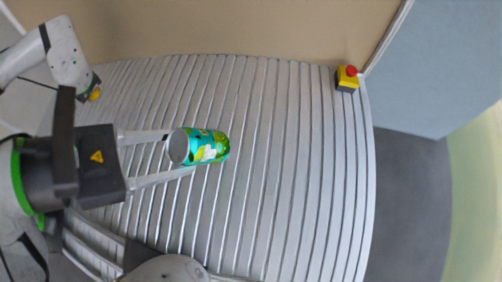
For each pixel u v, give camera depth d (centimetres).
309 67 57.6
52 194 11.7
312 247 38.9
